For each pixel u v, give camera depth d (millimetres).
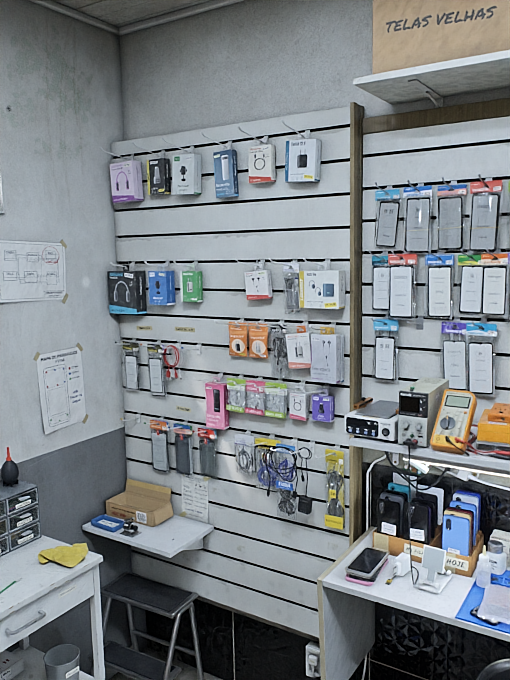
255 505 2363
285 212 2135
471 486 1984
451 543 1853
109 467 2628
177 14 2336
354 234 2010
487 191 1808
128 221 2526
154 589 2513
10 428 2208
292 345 2133
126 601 2449
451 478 2015
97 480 2575
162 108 2461
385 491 2032
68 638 2493
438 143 1893
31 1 2173
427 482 2060
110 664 2437
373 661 2259
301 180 2034
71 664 2017
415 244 1943
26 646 2263
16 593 1790
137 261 2551
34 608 1803
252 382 2257
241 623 2570
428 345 1988
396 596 1740
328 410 2098
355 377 2085
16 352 2210
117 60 2532
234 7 2231
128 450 2694
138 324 2569
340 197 2020
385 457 2127
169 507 2549
